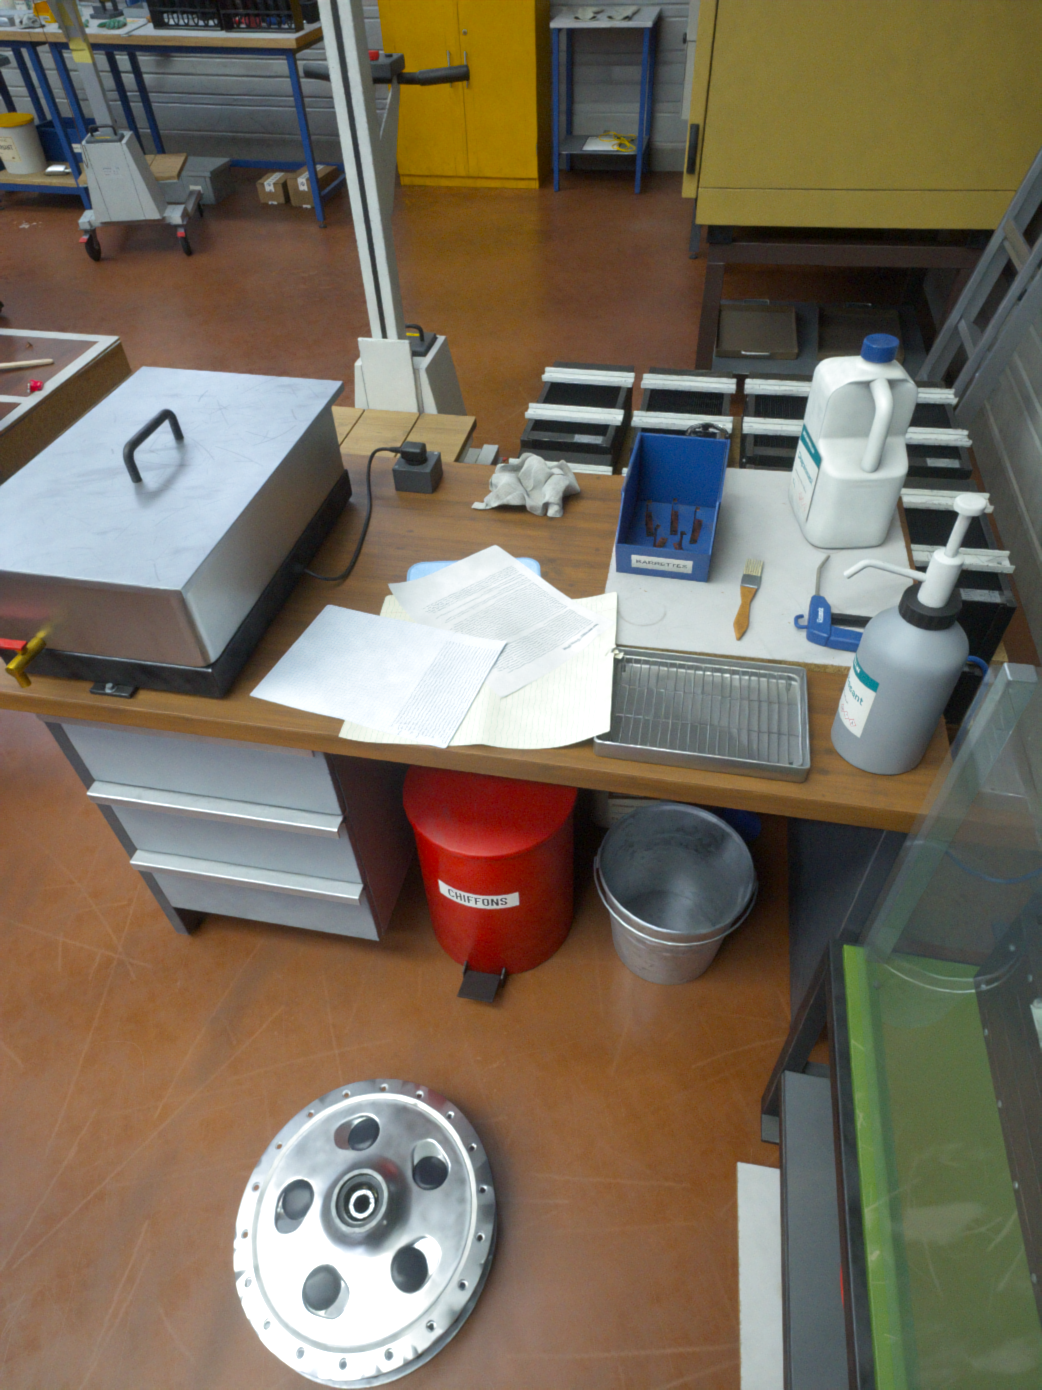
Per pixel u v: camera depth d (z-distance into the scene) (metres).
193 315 4.085
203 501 1.134
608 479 1.539
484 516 1.465
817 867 1.489
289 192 5.195
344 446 2.360
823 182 2.577
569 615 1.263
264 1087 1.537
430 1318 1.218
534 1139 1.462
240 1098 1.525
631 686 1.134
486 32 4.881
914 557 1.770
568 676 1.168
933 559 0.878
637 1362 1.252
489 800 1.432
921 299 3.968
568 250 4.592
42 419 2.904
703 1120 1.476
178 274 4.473
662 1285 1.315
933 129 2.444
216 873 1.472
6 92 5.432
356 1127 1.398
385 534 1.435
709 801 1.058
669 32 5.097
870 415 1.249
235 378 1.394
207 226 5.014
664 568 1.279
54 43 4.593
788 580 1.290
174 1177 1.440
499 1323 1.288
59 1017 1.642
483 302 4.118
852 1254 0.867
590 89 5.358
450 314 4.026
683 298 4.079
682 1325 1.280
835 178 2.565
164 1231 1.386
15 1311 1.322
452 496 1.513
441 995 1.647
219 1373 1.259
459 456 2.339
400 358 2.388
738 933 1.722
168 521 1.102
